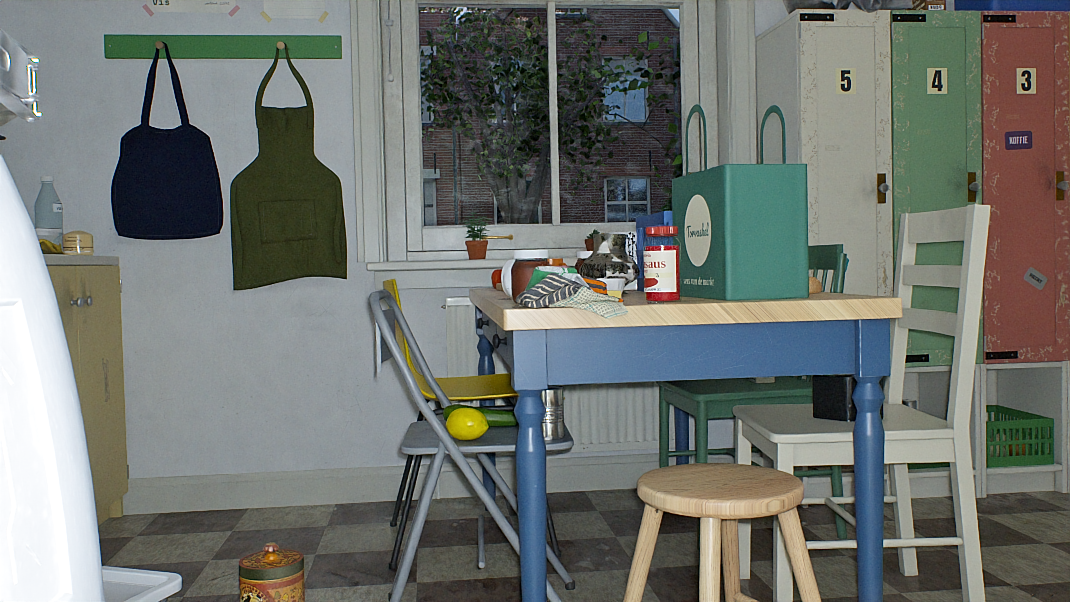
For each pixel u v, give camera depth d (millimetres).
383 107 3421
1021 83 3139
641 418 3344
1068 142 3162
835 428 2091
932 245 3120
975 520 2057
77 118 3189
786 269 1866
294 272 3254
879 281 3100
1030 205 3157
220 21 3233
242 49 3229
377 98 3289
